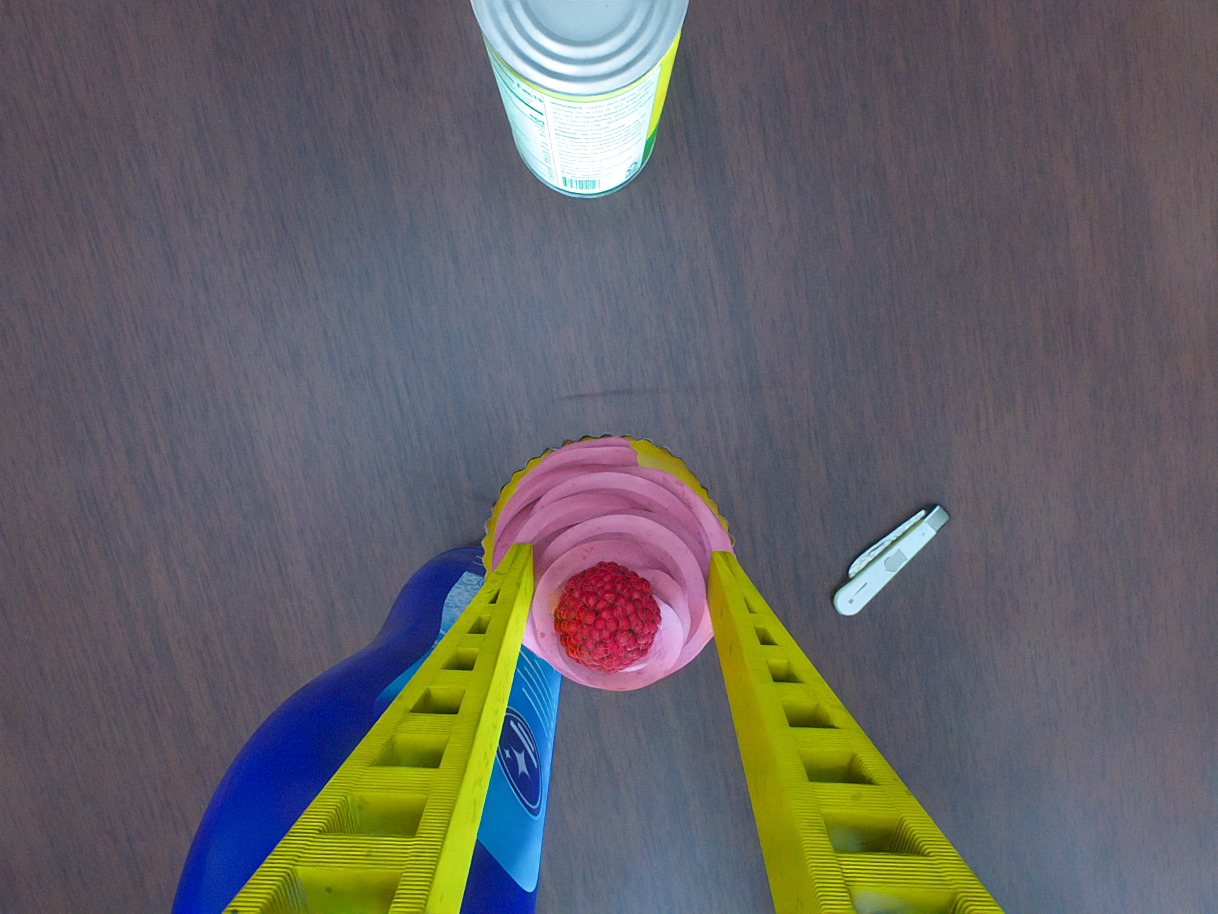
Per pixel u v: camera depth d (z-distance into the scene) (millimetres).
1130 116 295
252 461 300
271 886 54
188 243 286
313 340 294
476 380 299
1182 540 323
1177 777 340
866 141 291
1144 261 304
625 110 207
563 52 189
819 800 65
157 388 294
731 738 328
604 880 335
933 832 61
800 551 316
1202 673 333
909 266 300
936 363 306
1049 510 318
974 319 304
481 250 291
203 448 298
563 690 321
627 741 326
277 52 277
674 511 126
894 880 57
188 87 277
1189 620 329
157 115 278
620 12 189
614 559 114
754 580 317
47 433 294
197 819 322
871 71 288
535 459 141
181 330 291
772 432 307
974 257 300
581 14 189
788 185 293
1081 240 301
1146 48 291
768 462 309
